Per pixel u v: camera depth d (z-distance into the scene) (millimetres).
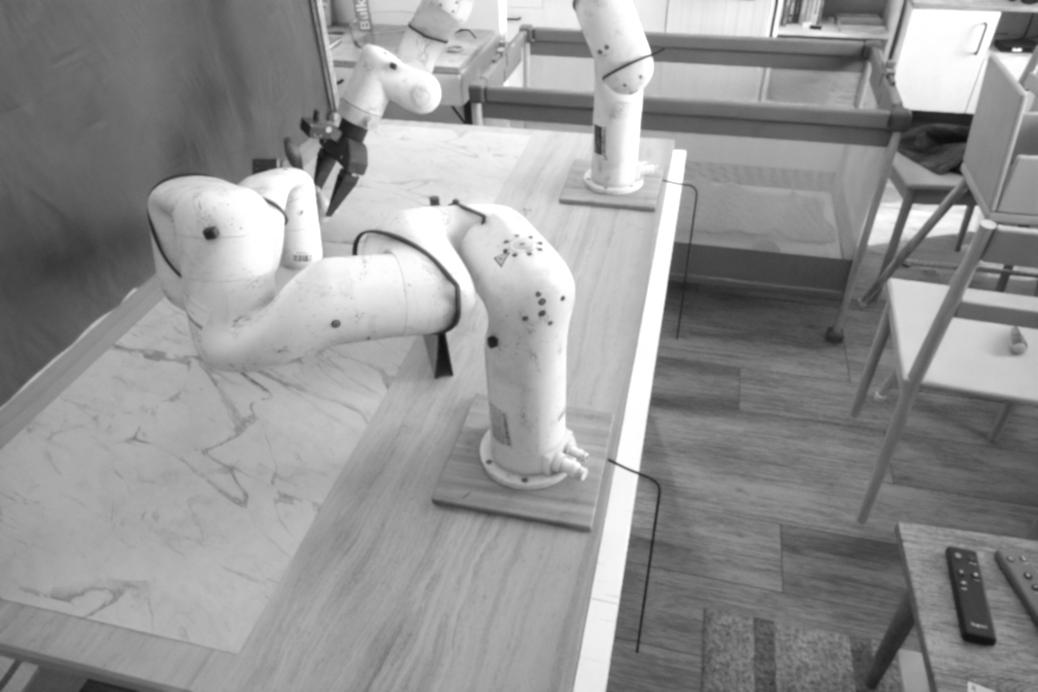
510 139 1783
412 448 986
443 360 1130
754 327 2464
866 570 1722
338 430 1014
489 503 897
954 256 2778
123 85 1227
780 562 1745
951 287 1395
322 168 1390
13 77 1022
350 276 686
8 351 1073
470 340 1167
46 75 1080
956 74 3411
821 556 1755
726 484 1936
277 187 944
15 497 934
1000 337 1674
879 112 1943
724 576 1719
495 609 795
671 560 1757
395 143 1781
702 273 2376
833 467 1973
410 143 1779
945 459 1986
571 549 853
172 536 880
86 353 1165
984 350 1639
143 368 1130
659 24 3426
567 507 889
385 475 949
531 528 878
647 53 1305
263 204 696
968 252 1335
